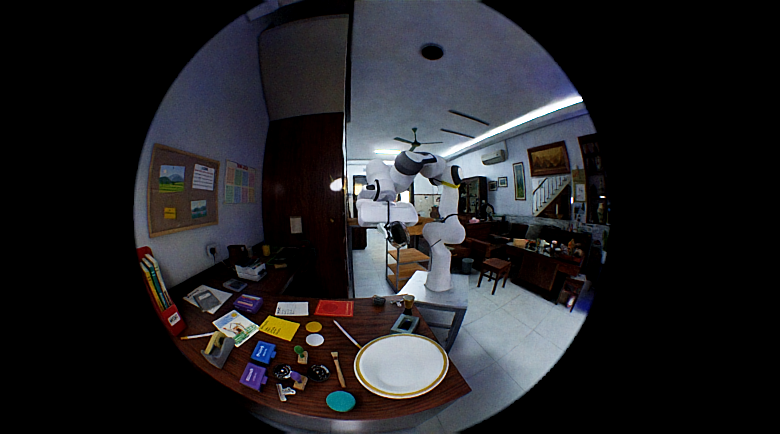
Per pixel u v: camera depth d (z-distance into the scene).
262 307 0.499
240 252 0.819
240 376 0.120
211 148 0.610
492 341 0.740
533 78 0.689
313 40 0.722
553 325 0.414
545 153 1.645
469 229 2.733
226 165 0.821
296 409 0.095
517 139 2.392
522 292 1.235
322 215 1.551
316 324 0.470
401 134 4.132
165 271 0.201
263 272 0.763
